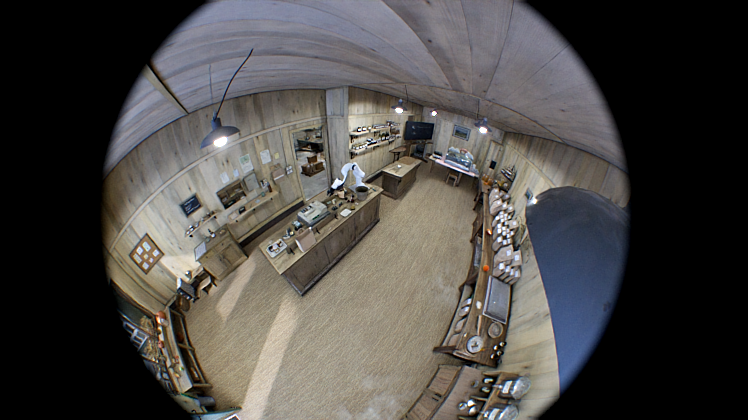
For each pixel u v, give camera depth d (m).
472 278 2.029
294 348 1.563
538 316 0.663
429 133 6.310
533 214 0.089
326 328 1.897
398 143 5.766
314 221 2.248
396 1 0.166
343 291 2.413
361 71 1.446
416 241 3.293
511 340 0.842
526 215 0.100
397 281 2.575
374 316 2.090
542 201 0.085
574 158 0.557
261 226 3.192
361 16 0.302
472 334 1.097
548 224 0.063
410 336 1.808
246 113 1.850
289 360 1.389
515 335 0.837
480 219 3.100
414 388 1.122
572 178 0.645
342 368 1.418
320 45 0.624
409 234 3.451
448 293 2.325
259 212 3.068
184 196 1.389
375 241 3.285
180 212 1.369
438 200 4.542
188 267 1.633
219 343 1.167
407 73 1.331
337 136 3.623
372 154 4.609
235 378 0.790
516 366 0.458
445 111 5.731
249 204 2.670
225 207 2.200
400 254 3.032
